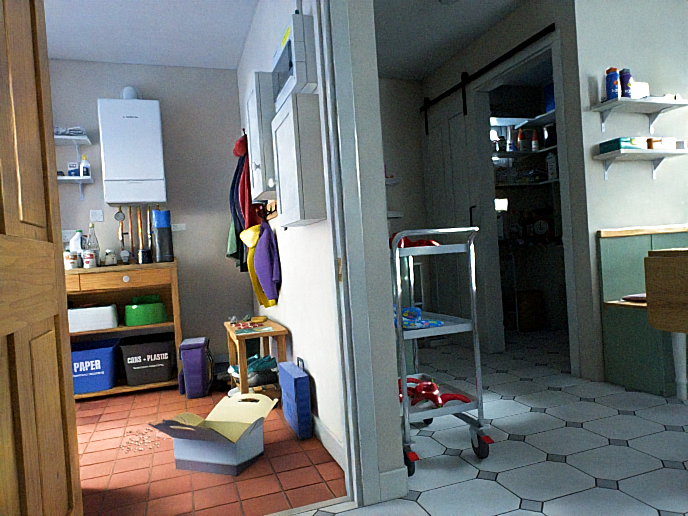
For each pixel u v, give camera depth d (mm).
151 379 3262
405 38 3542
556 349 3678
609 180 2821
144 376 3246
